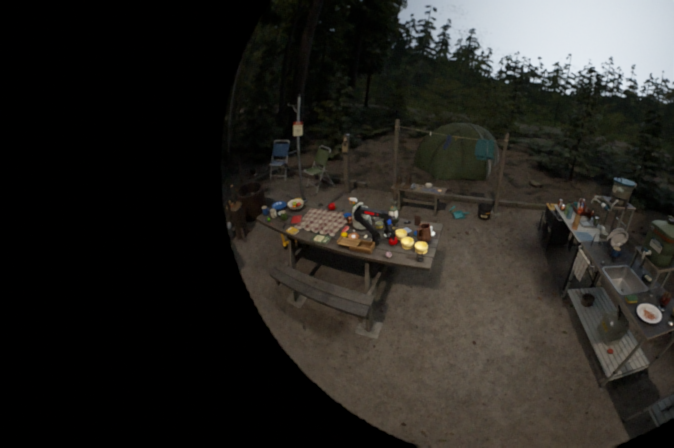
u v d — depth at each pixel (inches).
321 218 73.21
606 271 75.77
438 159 238.29
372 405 29.78
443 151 244.14
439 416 36.40
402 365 51.87
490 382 53.92
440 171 230.57
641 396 44.68
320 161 150.46
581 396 49.58
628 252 87.22
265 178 129.76
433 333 69.18
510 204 196.34
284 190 128.11
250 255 52.58
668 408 24.74
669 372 52.80
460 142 252.06
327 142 233.54
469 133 258.56
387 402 34.54
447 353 62.17
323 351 40.76
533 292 101.73
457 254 120.89
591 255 82.72
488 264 117.66
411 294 85.23
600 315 82.14
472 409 42.20
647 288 64.45
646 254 67.34
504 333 75.97
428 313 77.91
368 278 64.90
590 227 111.02
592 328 75.00
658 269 61.85
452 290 93.87
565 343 73.73
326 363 36.32
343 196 151.07
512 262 122.96
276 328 30.18
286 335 32.76
